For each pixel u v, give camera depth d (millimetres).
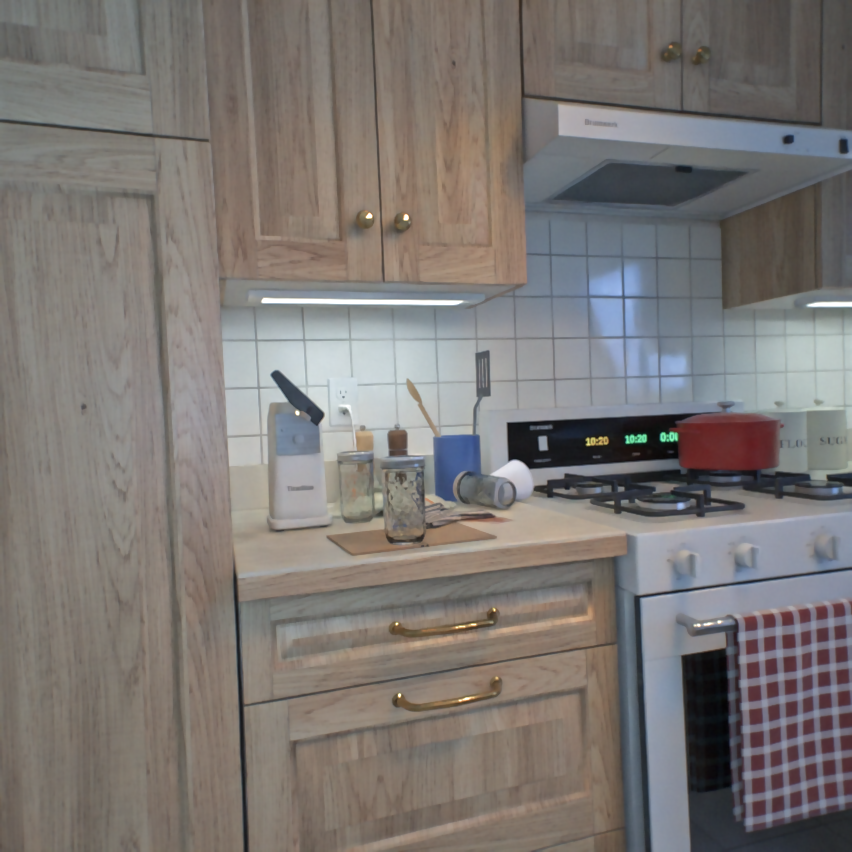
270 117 1225
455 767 1049
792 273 1697
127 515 899
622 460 1739
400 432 1530
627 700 1132
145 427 906
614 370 1819
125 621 900
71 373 875
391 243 1295
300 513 1242
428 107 1317
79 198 881
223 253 1201
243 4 1207
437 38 1317
